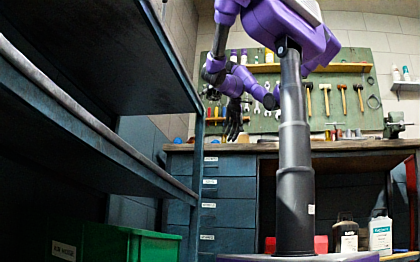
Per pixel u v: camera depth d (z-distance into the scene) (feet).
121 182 3.135
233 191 5.895
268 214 7.665
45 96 1.164
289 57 4.290
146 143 5.899
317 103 8.241
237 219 5.695
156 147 6.424
